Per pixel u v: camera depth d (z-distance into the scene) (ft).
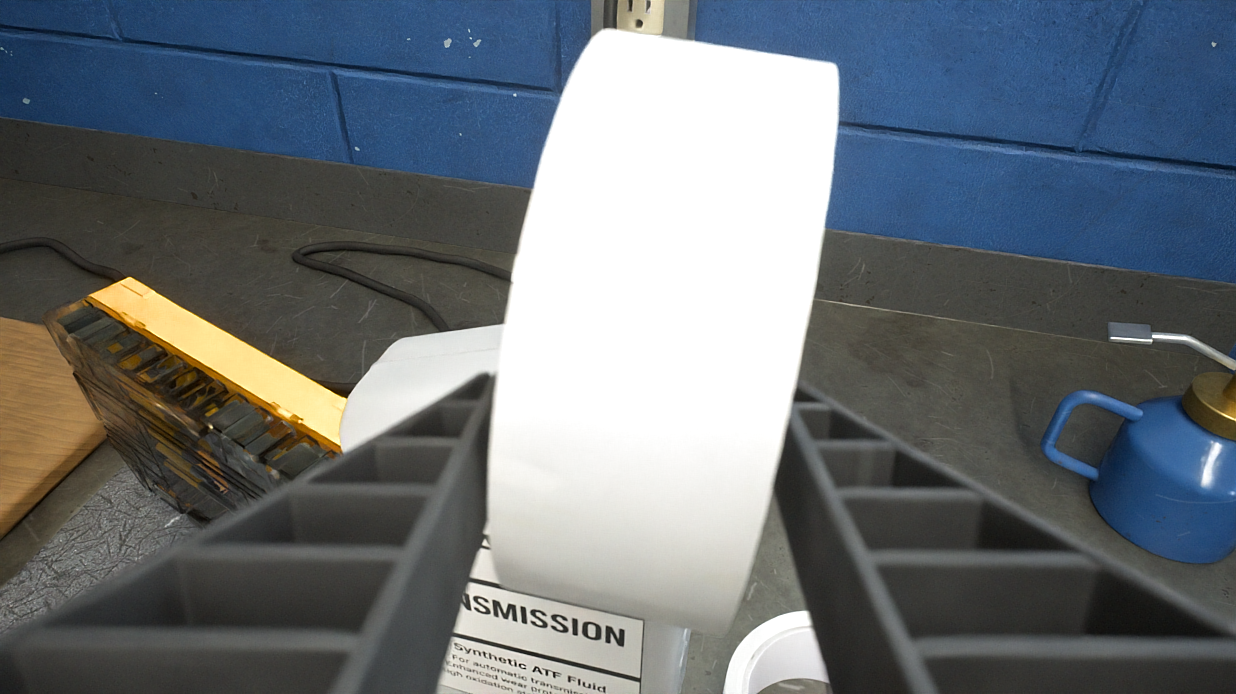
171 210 2.653
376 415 0.956
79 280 2.326
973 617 0.277
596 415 0.355
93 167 2.666
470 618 1.152
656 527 0.374
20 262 2.389
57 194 2.713
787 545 1.665
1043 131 1.960
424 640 0.279
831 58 1.964
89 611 0.248
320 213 2.575
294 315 2.227
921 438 1.923
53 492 1.715
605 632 1.074
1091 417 2.000
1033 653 0.226
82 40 2.404
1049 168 2.011
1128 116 1.897
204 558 0.271
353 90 2.307
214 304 2.256
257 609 0.279
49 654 0.230
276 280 2.357
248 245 2.501
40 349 1.983
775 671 1.399
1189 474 1.556
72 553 1.587
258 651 0.229
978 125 1.985
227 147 2.507
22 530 1.636
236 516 0.294
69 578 1.543
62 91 2.536
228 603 0.278
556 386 0.354
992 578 0.271
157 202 2.692
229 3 2.226
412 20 2.140
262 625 0.282
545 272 0.351
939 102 1.972
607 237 0.351
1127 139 1.929
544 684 1.209
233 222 2.606
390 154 2.411
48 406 1.828
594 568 0.402
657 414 0.351
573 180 0.358
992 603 0.275
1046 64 1.867
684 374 0.347
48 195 2.706
